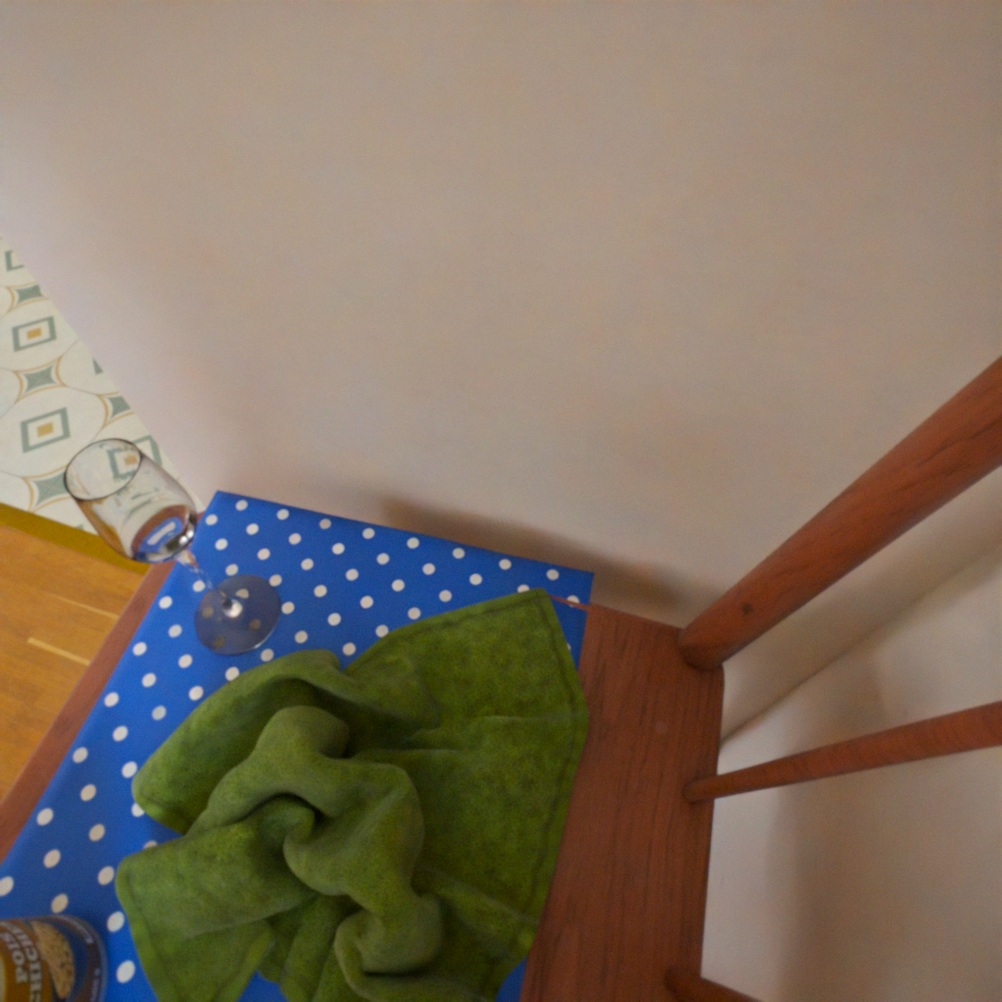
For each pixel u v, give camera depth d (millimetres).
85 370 1207
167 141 294
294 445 498
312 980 314
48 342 1253
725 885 587
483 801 355
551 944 329
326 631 427
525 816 357
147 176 317
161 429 557
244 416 487
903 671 385
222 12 236
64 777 378
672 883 343
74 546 991
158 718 397
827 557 274
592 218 255
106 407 1154
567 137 232
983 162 195
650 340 296
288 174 287
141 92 277
